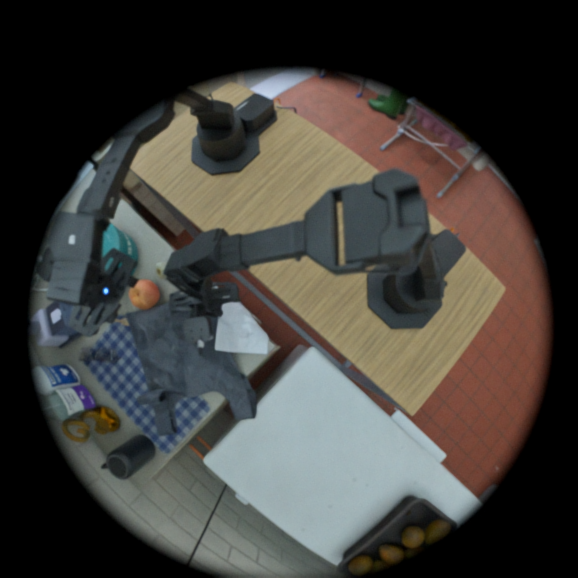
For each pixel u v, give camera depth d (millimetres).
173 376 606
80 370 614
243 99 632
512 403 1485
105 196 244
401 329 585
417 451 648
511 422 1475
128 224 642
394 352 581
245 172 613
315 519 635
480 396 1490
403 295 508
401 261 231
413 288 509
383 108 1575
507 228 1571
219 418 1345
